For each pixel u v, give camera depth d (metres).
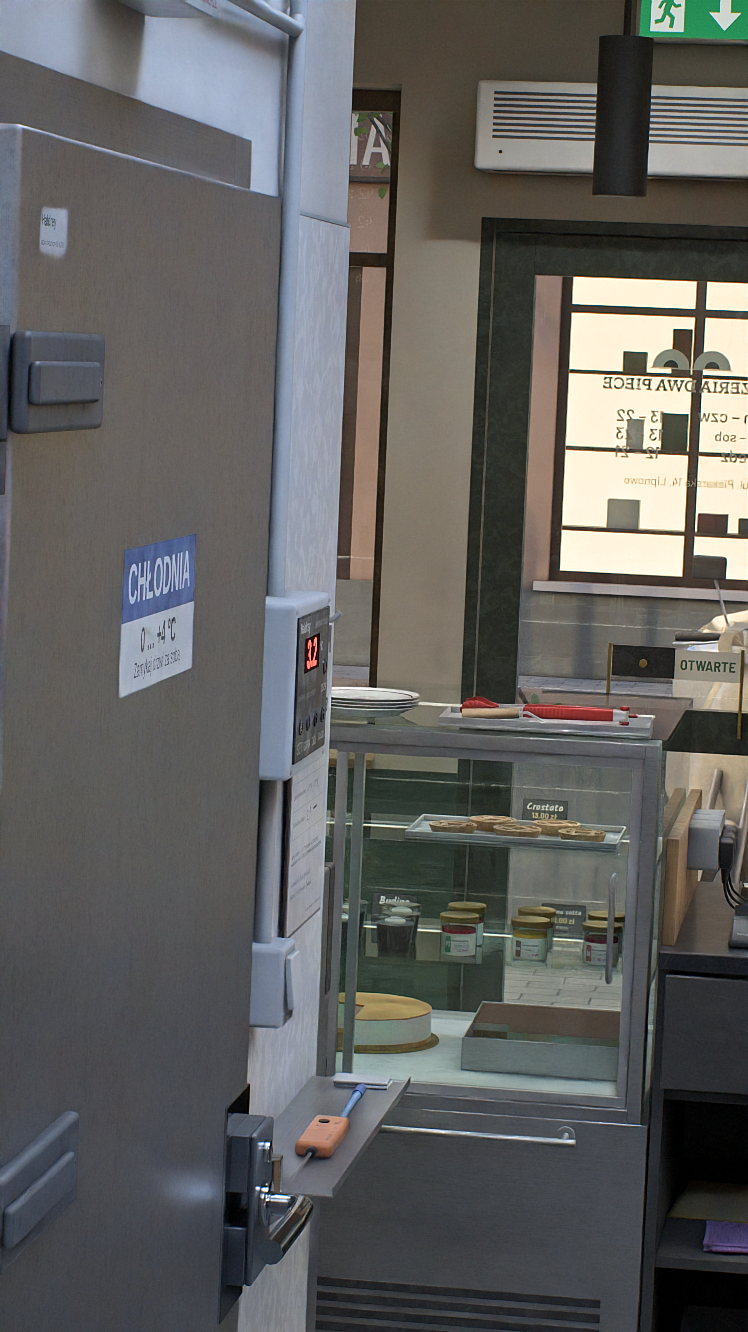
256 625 3.018
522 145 7.534
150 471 2.549
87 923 2.425
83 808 2.393
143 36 2.655
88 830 2.412
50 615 2.266
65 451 2.282
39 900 2.280
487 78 7.722
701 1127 5.915
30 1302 2.316
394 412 7.822
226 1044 2.986
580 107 7.506
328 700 3.658
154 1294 2.733
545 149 7.527
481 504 7.810
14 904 2.213
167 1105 2.743
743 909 5.315
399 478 7.834
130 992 2.580
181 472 2.661
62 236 2.239
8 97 2.237
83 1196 2.459
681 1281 5.944
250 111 3.105
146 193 2.482
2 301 2.135
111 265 2.385
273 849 3.315
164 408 2.586
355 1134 3.470
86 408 2.280
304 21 3.236
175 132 2.754
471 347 7.782
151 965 2.651
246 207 2.864
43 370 2.131
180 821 2.732
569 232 7.724
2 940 2.187
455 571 7.833
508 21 7.703
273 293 3.010
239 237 2.841
